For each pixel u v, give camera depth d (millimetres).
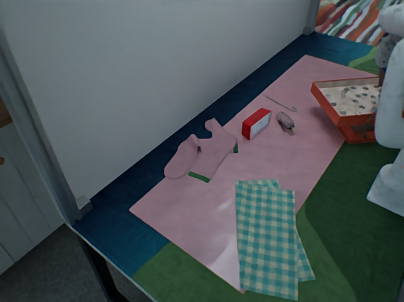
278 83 1487
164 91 1077
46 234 1628
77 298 1458
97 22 765
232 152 1136
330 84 1264
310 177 1050
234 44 1322
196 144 1130
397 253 848
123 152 1035
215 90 1349
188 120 1274
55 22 683
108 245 874
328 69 1579
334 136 1202
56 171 798
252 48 1465
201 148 1154
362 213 943
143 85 983
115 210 961
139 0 839
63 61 735
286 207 958
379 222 920
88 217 943
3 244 1438
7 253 1508
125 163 1065
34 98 715
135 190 1018
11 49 634
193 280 799
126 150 1043
